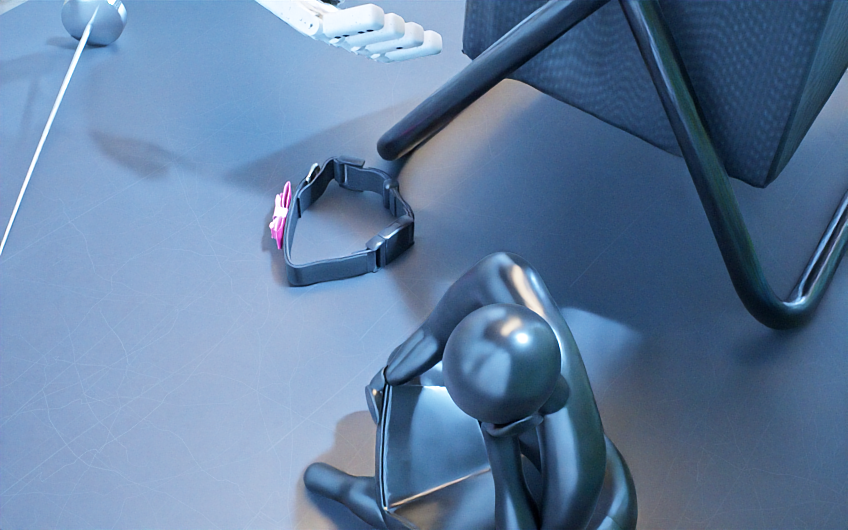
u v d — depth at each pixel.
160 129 0.583
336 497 0.394
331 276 0.497
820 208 0.560
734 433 0.443
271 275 0.502
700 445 0.438
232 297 0.490
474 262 0.515
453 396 0.261
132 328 0.472
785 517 0.411
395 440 0.372
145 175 0.553
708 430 0.444
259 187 0.549
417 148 0.580
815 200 0.565
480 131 0.594
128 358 0.459
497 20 0.471
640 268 0.517
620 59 0.445
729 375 0.468
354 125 0.593
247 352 0.465
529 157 0.579
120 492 0.407
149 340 0.467
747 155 0.431
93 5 0.616
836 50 0.450
